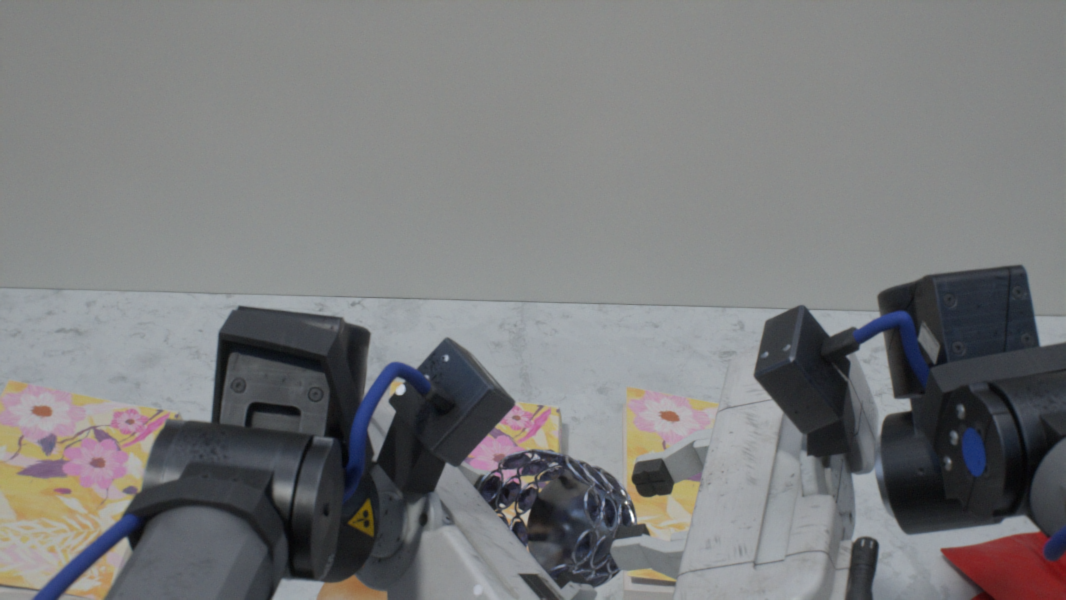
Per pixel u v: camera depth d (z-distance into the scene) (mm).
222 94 1369
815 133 1392
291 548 691
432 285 1477
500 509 936
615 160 1406
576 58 1352
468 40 1342
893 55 1352
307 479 686
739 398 910
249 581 635
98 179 1414
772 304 1490
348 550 783
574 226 1443
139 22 1332
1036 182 1420
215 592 616
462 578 785
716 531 834
